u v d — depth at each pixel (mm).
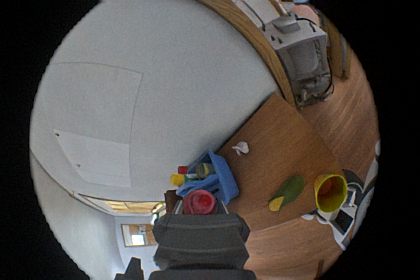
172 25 116
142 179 590
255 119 385
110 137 280
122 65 146
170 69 204
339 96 342
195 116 347
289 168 252
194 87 264
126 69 159
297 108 833
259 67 248
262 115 360
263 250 732
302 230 495
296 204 200
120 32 79
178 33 137
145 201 1093
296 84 553
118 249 1572
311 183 180
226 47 188
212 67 229
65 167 229
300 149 230
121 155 367
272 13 579
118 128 271
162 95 252
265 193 300
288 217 205
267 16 688
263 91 331
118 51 114
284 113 285
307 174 198
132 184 613
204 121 377
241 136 433
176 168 594
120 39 94
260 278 452
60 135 131
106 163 366
